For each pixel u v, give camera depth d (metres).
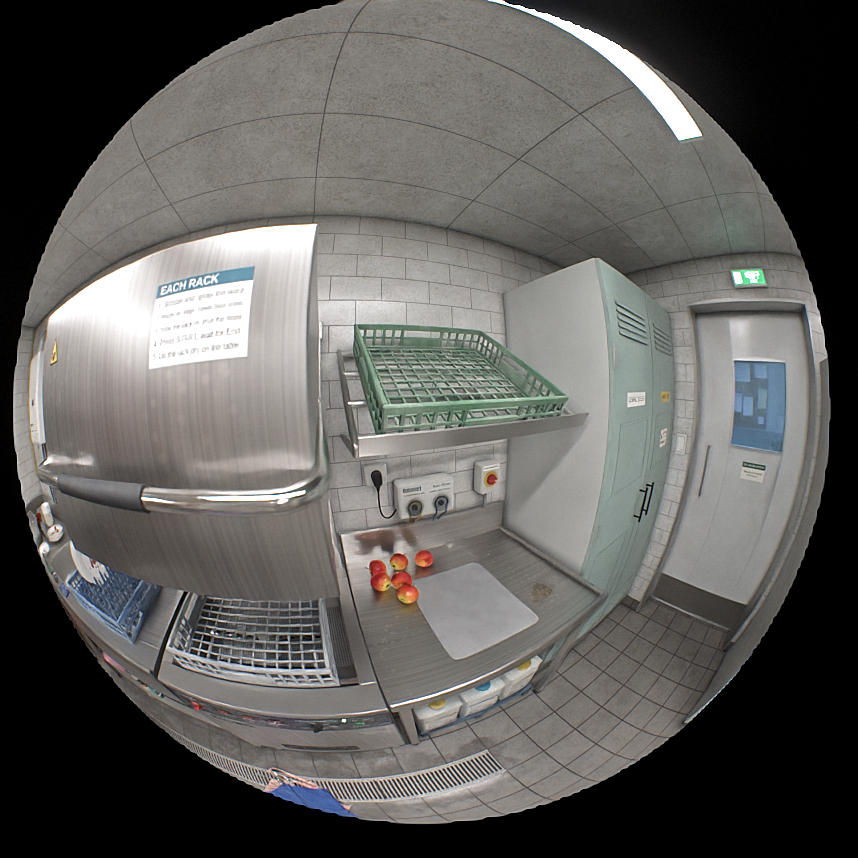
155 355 0.186
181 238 0.595
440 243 1.029
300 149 0.433
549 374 0.942
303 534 0.270
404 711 0.361
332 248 0.872
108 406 0.152
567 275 0.779
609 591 0.918
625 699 0.334
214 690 0.181
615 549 0.826
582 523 0.779
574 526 0.814
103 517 0.134
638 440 0.783
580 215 0.758
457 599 0.741
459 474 1.139
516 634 0.541
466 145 0.491
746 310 0.461
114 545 0.139
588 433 0.778
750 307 0.406
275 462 0.255
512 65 0.142
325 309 0.891
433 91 0.275
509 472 1.207
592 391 0.754
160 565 0.183
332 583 0.284
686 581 0.782
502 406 0.568
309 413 0.268
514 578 0.820
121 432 0.165
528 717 0.513
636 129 0.184
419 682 0.400
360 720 0.287
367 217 0.904
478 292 1.111
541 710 0.535
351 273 0.911
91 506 0.119
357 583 0.831
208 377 0.220
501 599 0.713
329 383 0.921
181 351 0.202
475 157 0.545
